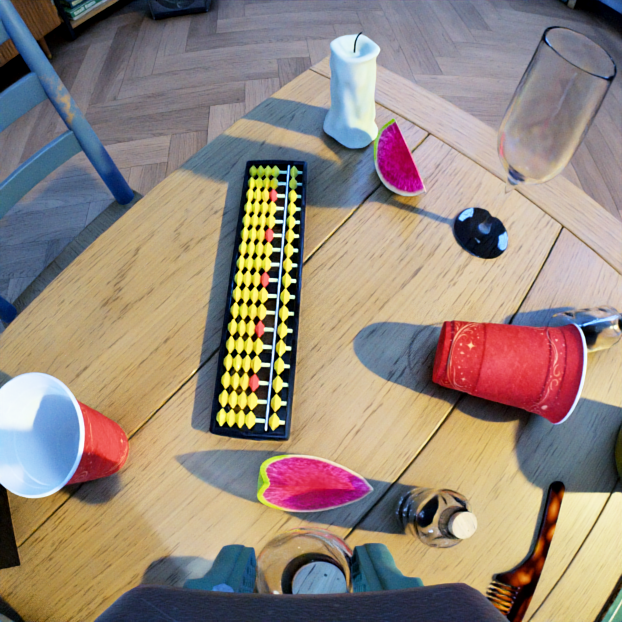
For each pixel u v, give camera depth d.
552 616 0.219
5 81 1.904
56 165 0.672
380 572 0.094
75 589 0.277
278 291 0.353
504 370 0.260
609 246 0.344
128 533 0.296
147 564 0.284
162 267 0.392
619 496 0.248
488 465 0.284
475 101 1.429
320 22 1.737
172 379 0.347
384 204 0.393
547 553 0.240
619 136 1.301
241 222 0.386
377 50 0.328
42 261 1.338
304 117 0.453
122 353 0.361
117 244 0.410
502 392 0.265
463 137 0.419
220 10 1.879
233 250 0.375
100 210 1.393
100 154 0.699
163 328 0.367
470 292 0.346
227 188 0.422
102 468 0.274
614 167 1.239
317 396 0.327
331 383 0.330
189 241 0.400
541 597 0.228
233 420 0.313
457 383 0.282
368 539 0.276
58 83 0.571
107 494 0.311
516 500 0.268
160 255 0.398
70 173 1.494
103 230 0.787
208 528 0.293
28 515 0.307
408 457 0.298
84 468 0.241
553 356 0.247
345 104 0.378
